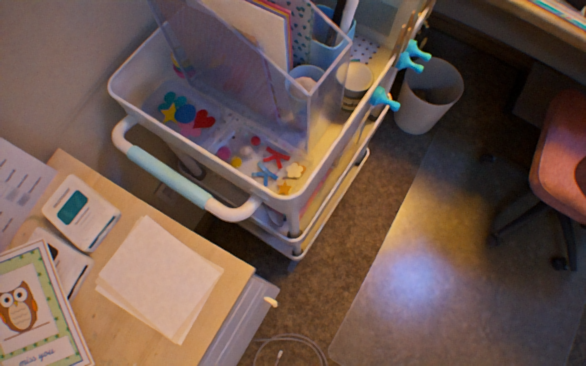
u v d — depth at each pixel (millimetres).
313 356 1112
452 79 1194
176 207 959
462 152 1337
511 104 1362
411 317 1147
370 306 1160
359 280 1189
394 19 535
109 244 429
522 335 1118
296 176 523
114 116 571
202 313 402
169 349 389
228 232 1245
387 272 1196
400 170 1315
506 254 1209
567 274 1180
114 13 461
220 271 417
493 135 1361
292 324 1145
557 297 1155
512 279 1180
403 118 1293
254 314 784
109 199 448
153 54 544
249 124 559
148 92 582
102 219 417
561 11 653
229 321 515
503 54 1449
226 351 657
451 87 1214
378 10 550
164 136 522
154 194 811
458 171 1312
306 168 534
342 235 1239
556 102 954
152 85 584
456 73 1165
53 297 381
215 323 399
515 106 1338
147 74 559
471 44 1501
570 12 653
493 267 1195
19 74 375
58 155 469
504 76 1455
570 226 1094
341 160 890
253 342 1128
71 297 399
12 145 384
